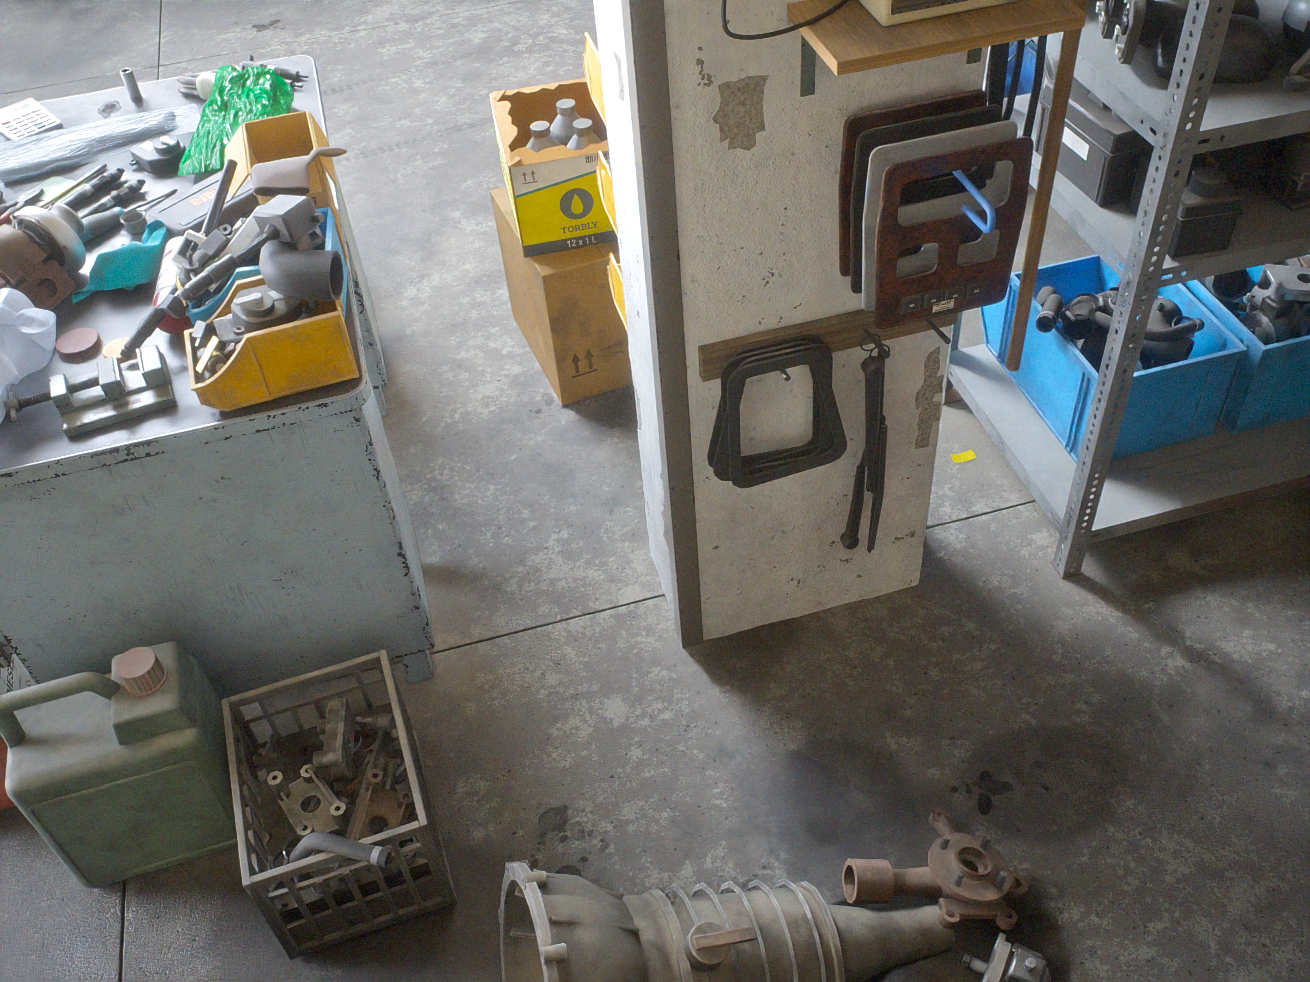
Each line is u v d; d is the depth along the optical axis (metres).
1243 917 1.947
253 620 2.132
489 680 2.373
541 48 4.292
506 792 2.196
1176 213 1.878
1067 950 1.928
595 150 2.582
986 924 1.966
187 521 1.945
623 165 1.812
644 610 2.471
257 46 4.455
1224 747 2.165
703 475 2.095
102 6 4.805
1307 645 2.306
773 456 2.034
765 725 2.260
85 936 2.054
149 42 4.540
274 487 1.946
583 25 4.400
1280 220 2.029
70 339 1.954
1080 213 2.078
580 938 1.635
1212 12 1.649
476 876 2.084
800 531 2.257
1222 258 1.973
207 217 1.924
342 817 1.972
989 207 1.522
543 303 2.749
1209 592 2.410
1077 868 2.023
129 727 1.894
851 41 1.466
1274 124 1.813
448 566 2.591
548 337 2.822
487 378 3.025
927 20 1.492
